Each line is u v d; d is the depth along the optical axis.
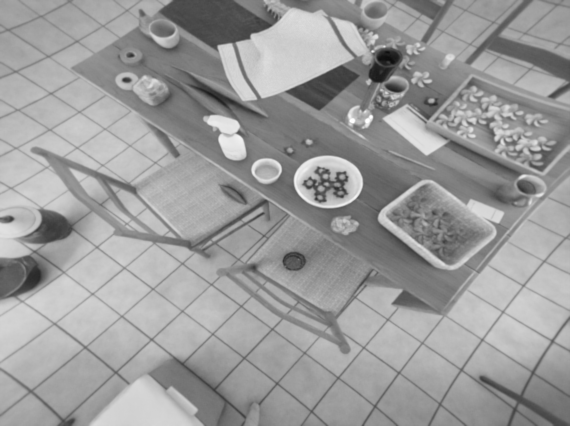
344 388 1.506
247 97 1.118
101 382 1.496
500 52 1.348
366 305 1.629
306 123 1.100
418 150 1.078
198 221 1.284
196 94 1.099
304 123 1.100
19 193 1.772
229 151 0.982
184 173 1.349
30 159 1.835
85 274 1.642
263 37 1.208
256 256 1.244
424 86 1.161
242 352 1.543
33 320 1.573
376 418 1.476
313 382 1.511
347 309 1.619
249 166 1.043
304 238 1.272
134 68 1.152
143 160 1.854
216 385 1.497
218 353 1.539
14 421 1.470
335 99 1.134
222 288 1.636
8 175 1.801
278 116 1.106
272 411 1.471
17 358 1.529
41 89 1.978
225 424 1.454
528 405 1.332
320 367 1.531
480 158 1.073
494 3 2.256
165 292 1.623
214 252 1.694
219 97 1.124
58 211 1.744
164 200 1.308
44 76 2.006
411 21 2.228
